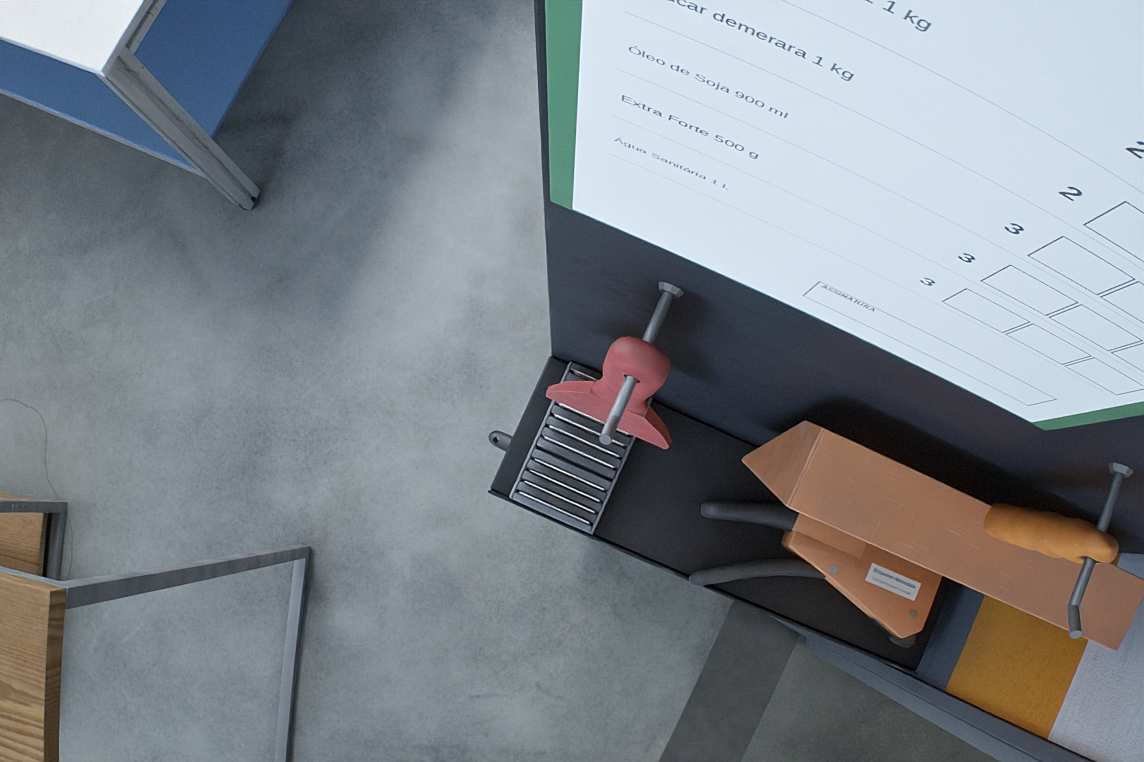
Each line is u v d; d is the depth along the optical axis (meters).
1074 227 0.197
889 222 0.247
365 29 1.875
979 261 0.242
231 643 1.743
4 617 0.781
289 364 1.800
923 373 0.399
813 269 0.311
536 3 0.234
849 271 0.297
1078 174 0.175
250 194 1.801
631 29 0.208
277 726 1.701
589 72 0.240
